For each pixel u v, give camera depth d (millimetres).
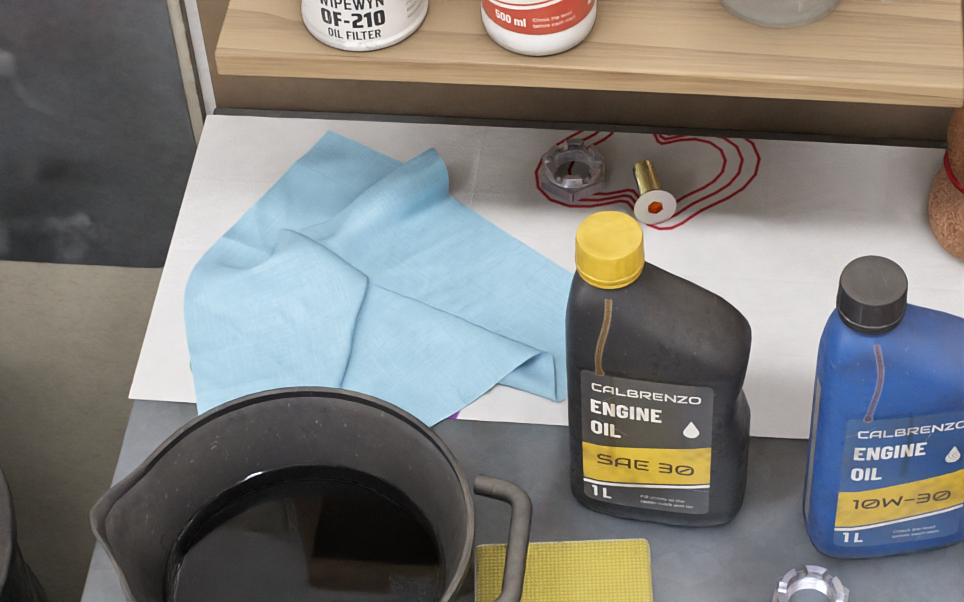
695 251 1591
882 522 1379
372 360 1537
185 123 1747
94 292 1919
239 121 1703
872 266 1259
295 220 1630
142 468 1399
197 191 1657
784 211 1612
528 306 1565
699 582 1411
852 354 1270
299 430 1449
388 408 1421
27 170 1809
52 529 2208
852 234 1594
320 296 1556
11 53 1709
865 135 1661
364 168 1661
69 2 1662
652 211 1604
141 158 1783
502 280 1582
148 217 1835
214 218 1638
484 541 1441
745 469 1415
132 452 1503
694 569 1418
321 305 1554
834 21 1318
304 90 1695
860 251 1583
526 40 1297
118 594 1428
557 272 1584
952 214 1536
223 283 1570
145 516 1405
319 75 1332
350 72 1327
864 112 1644
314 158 1669
